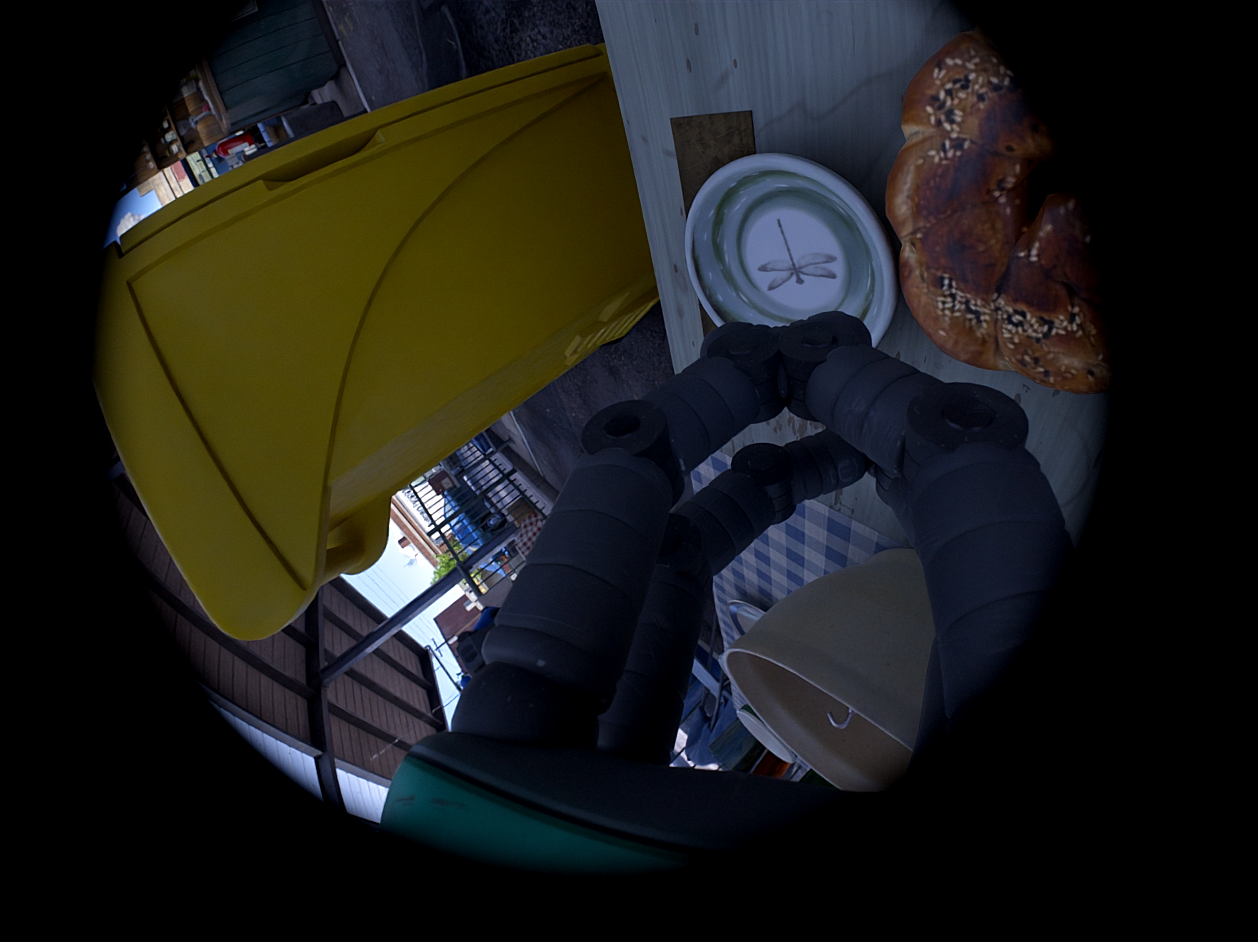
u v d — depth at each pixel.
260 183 0.693
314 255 0.705
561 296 0.845
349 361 0.691
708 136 0.193
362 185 0.766
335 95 3.225
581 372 2.459
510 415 4.478
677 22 0.171
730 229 0.200
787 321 0.205
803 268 0.184
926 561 0.055
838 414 0.081
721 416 0.089
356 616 10.134
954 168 0.105
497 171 0.882
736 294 0.217
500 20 1.360
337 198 0.745
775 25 0.144
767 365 0.092
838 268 0.172
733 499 0.110
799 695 0.264
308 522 0.596
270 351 0.643
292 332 0.662
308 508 0.601
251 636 0.522
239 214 0.670
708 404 0.088
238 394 0.612
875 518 0.241
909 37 0.116
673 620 0.089
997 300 0.111
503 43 1.417
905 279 0.133
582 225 0.907
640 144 0.226
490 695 0.050
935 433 0.062
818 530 0.289
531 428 4.089
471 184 0.856
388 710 8.965
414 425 0.701
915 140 0.111
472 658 2.262
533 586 0.062
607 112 1.024
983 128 0.094
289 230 0.703
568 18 1.153
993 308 0.113
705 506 0.110
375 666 9.607
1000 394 0.063
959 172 0.104
